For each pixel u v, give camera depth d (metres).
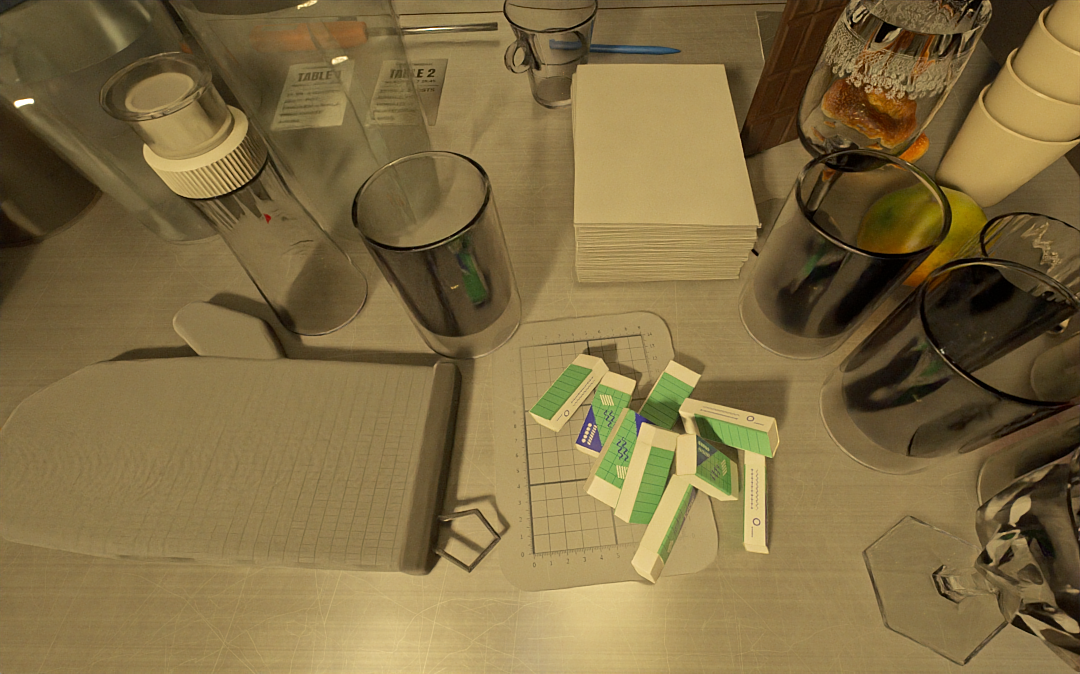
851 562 0.297
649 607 0.289
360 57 0.570
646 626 0.284
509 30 0.587
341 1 0.599
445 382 0.338
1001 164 0.386
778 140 0.464
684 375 0.344
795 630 0.281
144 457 0.320
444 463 0.318
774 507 0.314
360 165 0.481
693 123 0.395
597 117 0.403
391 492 0.304
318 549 0.290
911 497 0.314
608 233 0.352
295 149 0.496
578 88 0.422
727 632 0.281
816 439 0.334
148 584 0.303
